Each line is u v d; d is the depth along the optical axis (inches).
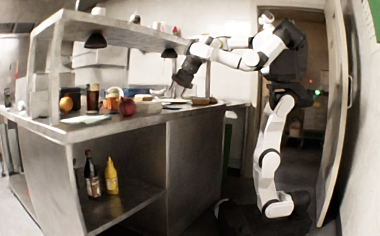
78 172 48.12
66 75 49.18
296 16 151.00
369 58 40.83
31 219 50.32
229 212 59.03
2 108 49.00
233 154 104.57
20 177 62.16
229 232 49.78
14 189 52.11
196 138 54.35
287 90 53.26
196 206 58.59
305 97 48.95
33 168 31.74
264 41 44.97
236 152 103.77
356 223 36.40
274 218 55.90
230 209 60.46
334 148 57.30
